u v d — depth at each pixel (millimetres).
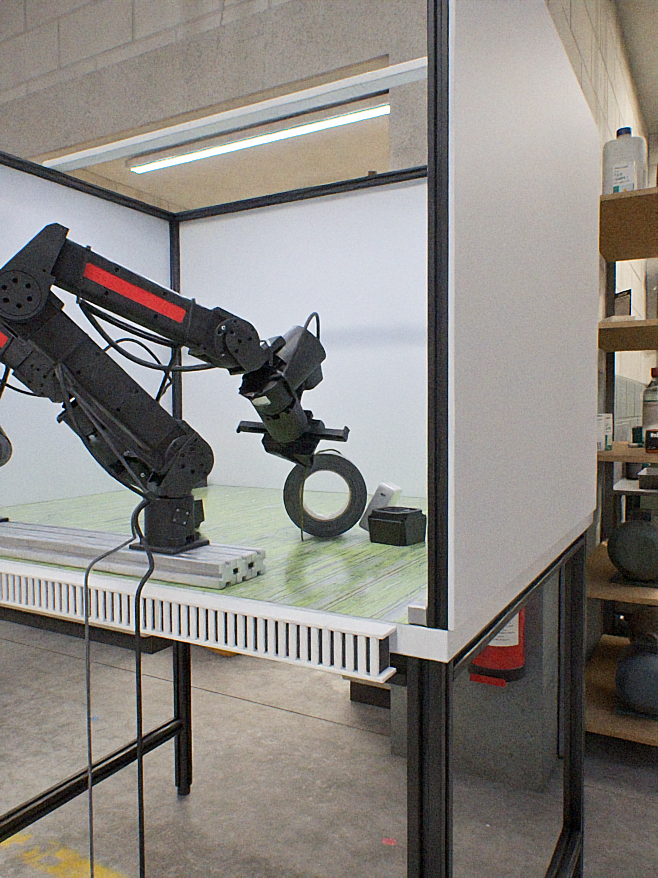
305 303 1670
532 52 836
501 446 741
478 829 1717
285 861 1600
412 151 1982
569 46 2059
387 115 4064
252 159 4763
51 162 1482
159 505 819
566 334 1057
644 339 2274
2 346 1021
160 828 1729
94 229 1625
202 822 1753
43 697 2526
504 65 728
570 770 1366
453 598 613
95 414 777
